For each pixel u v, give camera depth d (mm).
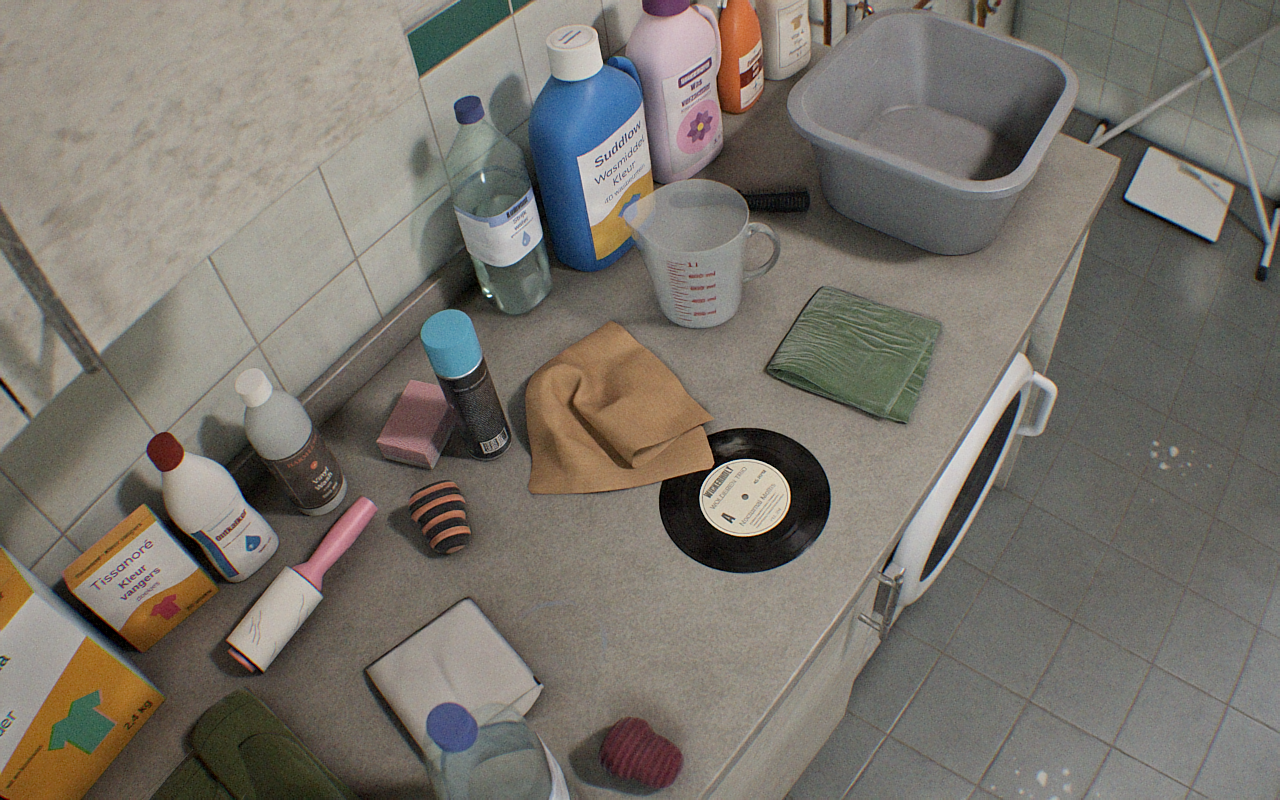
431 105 1045
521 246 1106
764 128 1364
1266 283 2230
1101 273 2311
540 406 1049
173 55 442
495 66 1096
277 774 789
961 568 1866
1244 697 1578
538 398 1054
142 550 870
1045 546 1868
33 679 733
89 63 402
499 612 940
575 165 1080
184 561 921
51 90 391
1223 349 2115
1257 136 2333
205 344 934
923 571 1530
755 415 1055
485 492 1030
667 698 866
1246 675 1605
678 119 1227
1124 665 1676
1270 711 1545
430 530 968
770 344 1114
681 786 811
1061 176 1247
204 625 956
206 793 822
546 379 1066
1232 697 1584
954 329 1099
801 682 1086
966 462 1291
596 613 929
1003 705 1672
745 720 844
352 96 556
